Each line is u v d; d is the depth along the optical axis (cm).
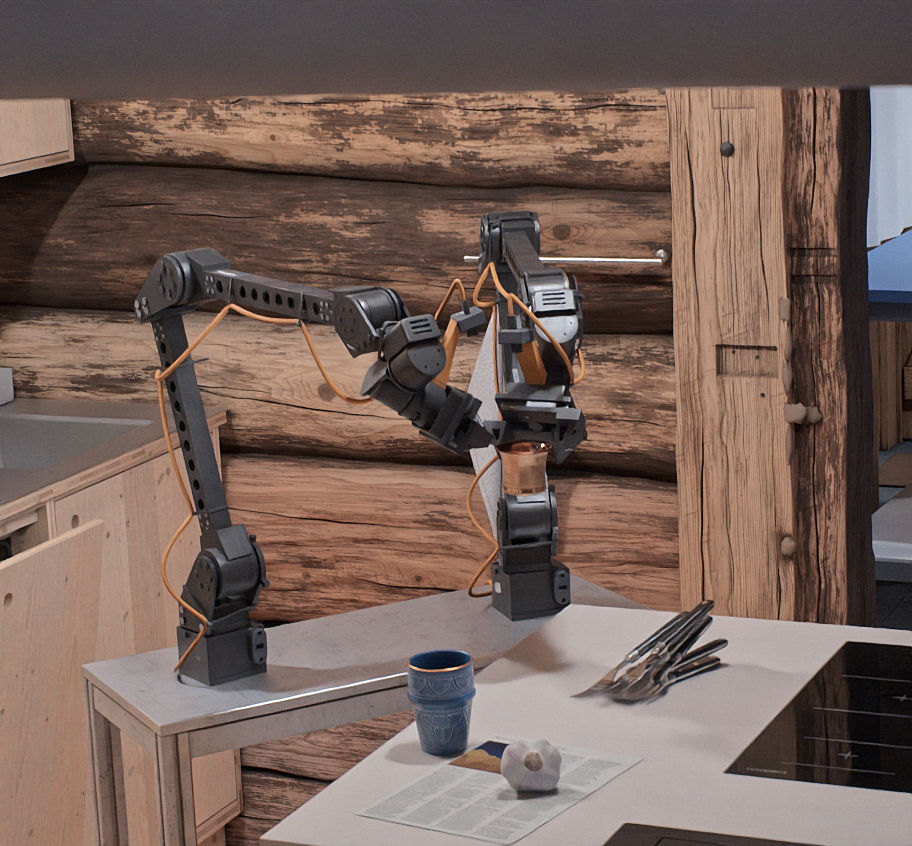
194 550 496.9
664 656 315.7
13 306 531.8
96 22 139.6
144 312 345.8
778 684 314.8
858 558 458.7
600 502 473.1
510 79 133.1
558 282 328.0
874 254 672.5
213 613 345.5
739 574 456.5
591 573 476.4
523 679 322.4
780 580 453.5
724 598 458.7
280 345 500.1
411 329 304.0
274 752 514.7
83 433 504.1
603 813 274.7
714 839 265.5
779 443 448.0
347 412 493.6
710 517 456.6
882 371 844.7
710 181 444.3
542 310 318.3
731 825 269.2
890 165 696.9
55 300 524.6
